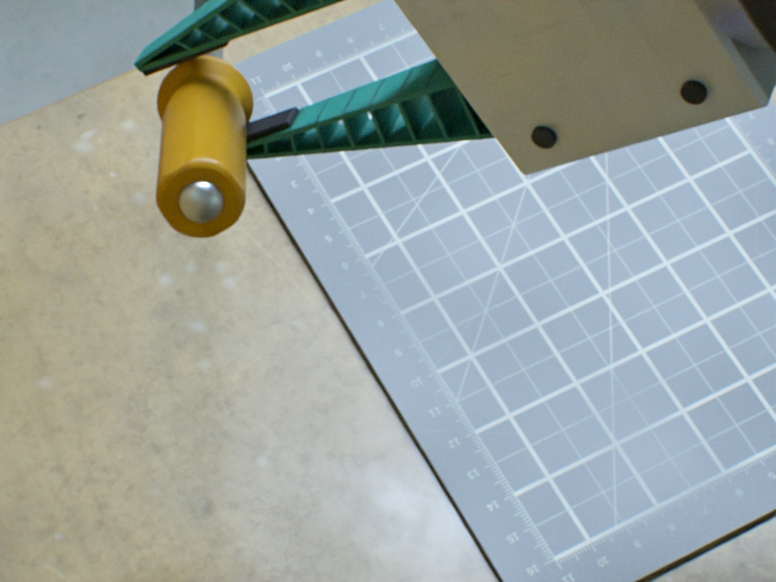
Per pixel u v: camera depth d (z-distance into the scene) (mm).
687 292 754
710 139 787
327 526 713
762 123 790
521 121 528
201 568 705
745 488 716
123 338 749
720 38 489
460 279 757
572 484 717
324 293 758
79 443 728
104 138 791
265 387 739
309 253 762
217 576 704
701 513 712
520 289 755
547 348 743
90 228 771
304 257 764
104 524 713
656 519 711
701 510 712
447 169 780
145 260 764
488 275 758
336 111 588
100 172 783
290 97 796
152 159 786
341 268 759
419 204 773
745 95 497
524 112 526
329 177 778
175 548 709
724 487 716
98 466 724
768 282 756
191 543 710
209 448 727
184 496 718
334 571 705
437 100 570
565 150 529
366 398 737
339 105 590
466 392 734
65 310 754
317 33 811
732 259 761
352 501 717
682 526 709
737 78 494
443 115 572
